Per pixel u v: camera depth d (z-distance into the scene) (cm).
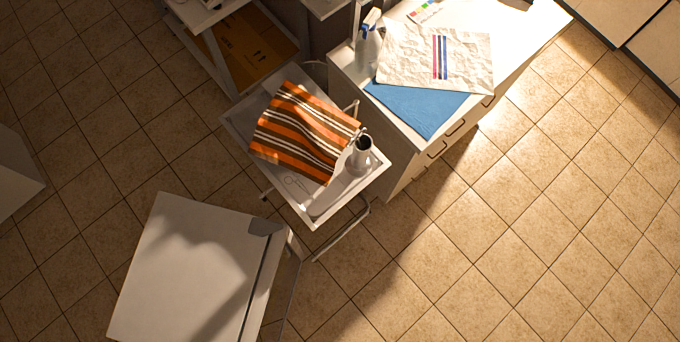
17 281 191.1
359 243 205.9
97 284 193.4
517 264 205.3
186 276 115.6
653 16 229.8
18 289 189.7
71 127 221.4
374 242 206.4
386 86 131.7
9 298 187.8
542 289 201.3
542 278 203.2
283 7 216.2
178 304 112.9
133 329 109.8
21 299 188.2
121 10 250.2
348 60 134.8
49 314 186.8
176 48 241.2
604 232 212.6
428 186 217.7
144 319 110.9
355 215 210.9
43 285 191.4
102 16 248.3
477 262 204.9
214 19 145.7
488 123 232.0
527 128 232.0
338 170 120.0
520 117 234.2
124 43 241.7
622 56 254.0
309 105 117.1
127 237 202.0
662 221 216.0
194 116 226.3
